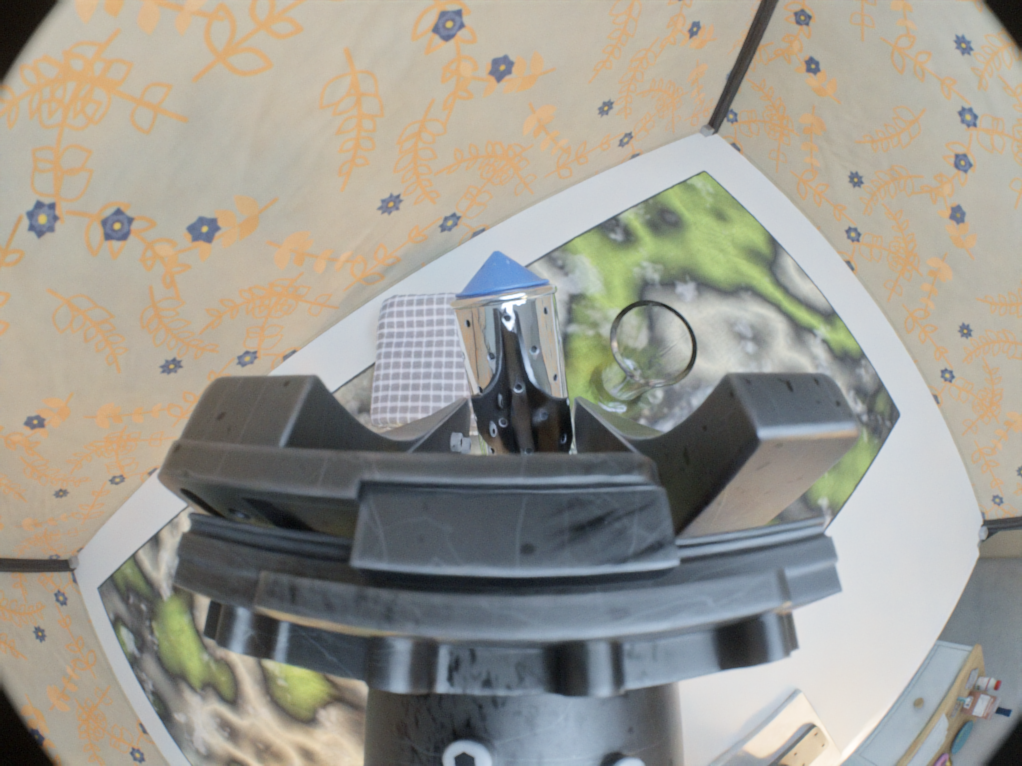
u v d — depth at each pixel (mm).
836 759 276
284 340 427
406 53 228
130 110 121
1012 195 177
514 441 140
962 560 364
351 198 328
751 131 526
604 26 292
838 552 390
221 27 124
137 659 319
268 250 309
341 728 328
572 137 438
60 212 123
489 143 373
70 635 258
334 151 271
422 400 374
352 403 443
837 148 405
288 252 328
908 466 419
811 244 525
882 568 378
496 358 132
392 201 365
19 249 105
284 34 158
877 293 485
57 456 238
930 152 268
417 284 488
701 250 509
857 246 477
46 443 215
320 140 253
